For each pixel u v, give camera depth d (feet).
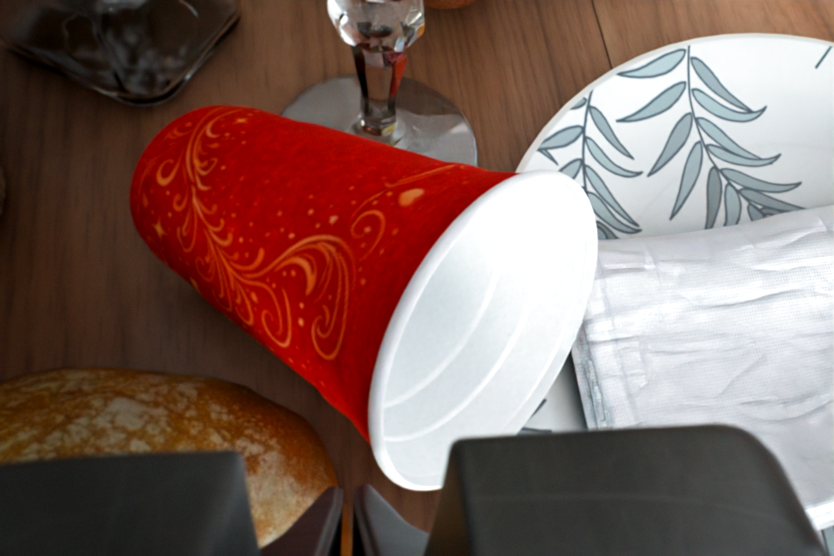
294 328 0.547
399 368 0.688
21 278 0.718
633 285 0.794
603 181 0.898
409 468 0.570
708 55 1.011
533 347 0.706
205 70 0.881
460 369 0.697
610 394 0.740
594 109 0.913
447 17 1.017
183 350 0.724
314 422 0.723
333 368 0.525
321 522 0.357
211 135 0.646
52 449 0.490
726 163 0.985
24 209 0.750
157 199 0.637
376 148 0.619
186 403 0.551
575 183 0.603
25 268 0.723
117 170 0.794
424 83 0.953
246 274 0.571
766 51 1.044
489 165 0.917
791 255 0.872
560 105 0.993
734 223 0.940
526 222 0.683
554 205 0.651
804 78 1.060
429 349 0.708
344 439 0.722
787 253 0.871
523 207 0.668
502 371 0.697
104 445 0.498
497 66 0.998
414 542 0.319
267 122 0.663
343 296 0.514
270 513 0.528
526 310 0.711
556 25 1.063
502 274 0.720
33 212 0.751
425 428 0.633
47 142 0.790
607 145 0.917
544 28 1.054
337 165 0.587
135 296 0.737
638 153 0.937
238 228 0.579
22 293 0.712
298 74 0.912
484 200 0.507
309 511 0.381
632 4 1.125
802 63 1.060
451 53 0.989
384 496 0.706
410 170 0.578
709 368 0.802
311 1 0.971
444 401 0.669
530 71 1.009
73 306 0.717
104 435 0.503
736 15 1.174
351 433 0.726
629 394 0.749
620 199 0.902
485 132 0.940
